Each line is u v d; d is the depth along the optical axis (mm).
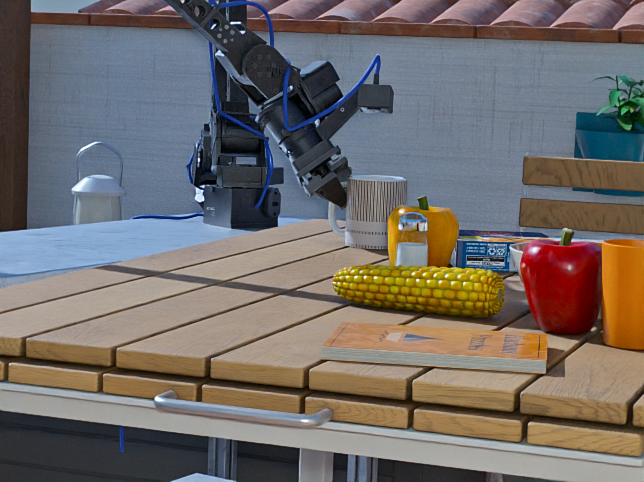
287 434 1398
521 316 1687
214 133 2766
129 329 1499
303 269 1974
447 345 1410
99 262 2212
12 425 3312
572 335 1563
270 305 1677
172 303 1665
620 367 1404
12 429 3309
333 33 3558
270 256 2090
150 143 3755
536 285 1554
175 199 3746
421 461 1358
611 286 1495
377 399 1334
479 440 1283
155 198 3763
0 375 1432
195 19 2209
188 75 3706
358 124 3576
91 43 3783
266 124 2283
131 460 3221
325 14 5692
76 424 3256
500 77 3456
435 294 1639
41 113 3846
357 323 1509
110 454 3236
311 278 1896
